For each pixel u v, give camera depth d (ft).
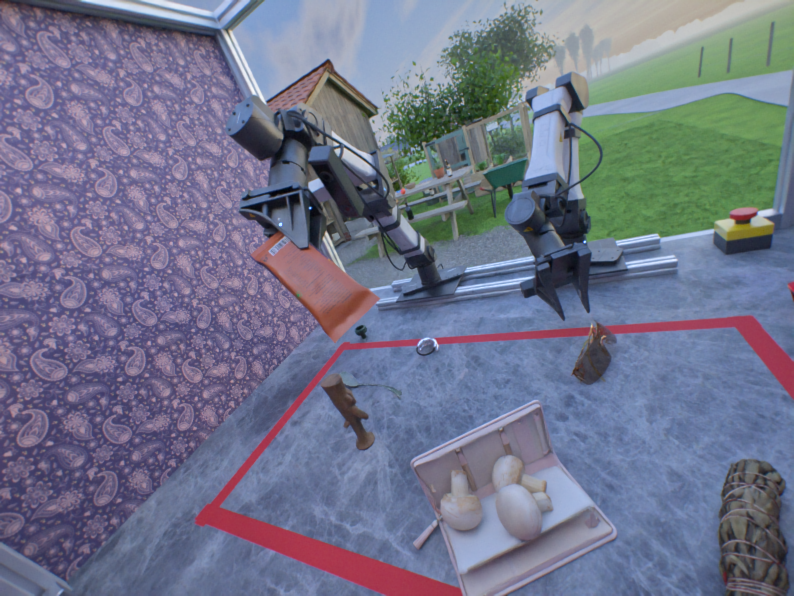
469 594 1.096
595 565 1.058
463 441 1.258
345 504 1.586
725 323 1.711
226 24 2.926
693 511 1.088
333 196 1.521
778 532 0.912
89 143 2.121
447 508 1.190
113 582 1.680
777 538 0.890
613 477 1.264
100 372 2.029
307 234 1.363
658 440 1.323
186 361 2.474
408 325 2.970
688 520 1.073
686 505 1.109
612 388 1.614
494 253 10.948
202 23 2.802
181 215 2.573
